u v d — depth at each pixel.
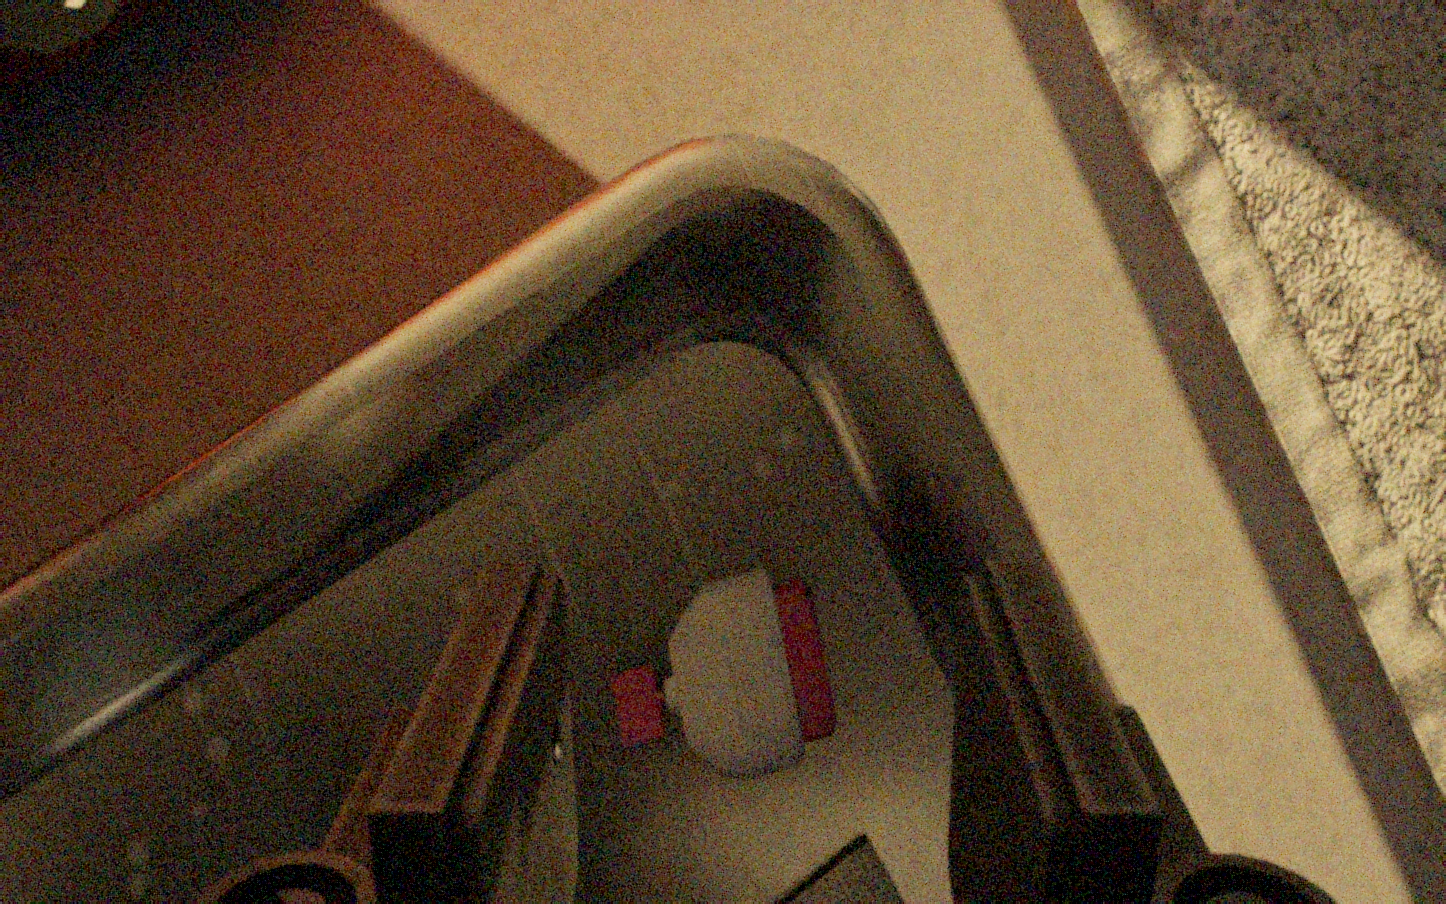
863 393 0.191
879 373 0.180
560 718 0.115
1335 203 0.201
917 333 0.167
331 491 0.188
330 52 0.213
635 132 0.210
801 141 0.209
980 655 0.106
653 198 0.169
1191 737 0.203
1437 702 0.198
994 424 0.206
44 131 0.215
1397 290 0.200
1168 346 0.205
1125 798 0.080
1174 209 0.202
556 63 0.211
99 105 0.214
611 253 0.173
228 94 0.214
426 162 0.212
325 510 0.192
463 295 0.170
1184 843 0.090
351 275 0.212
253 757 0.209
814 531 0.206
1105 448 0.205
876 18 0.209
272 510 0.182
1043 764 0.086
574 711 0.207
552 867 0.110
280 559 0.199
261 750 0.209
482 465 0.208
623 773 0.206
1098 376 0.206
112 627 0.186
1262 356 0.201
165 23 0.214
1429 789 0.201
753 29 0.210
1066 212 0.207
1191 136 0.202
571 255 0.170
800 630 0.193
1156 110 0.203
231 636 0.209
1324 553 0.202
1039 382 0.206
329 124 0.213
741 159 0.169
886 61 0.209
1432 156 0.201
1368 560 0.199
